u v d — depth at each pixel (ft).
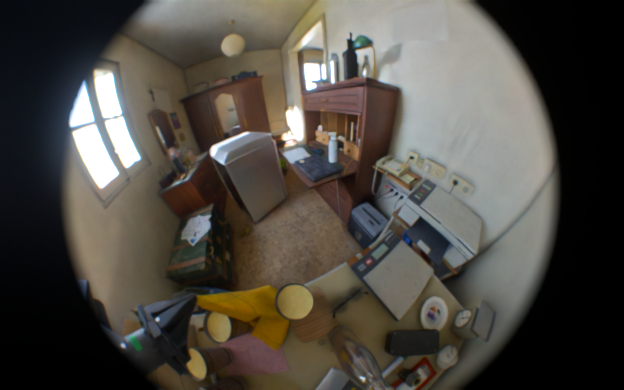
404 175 2.428
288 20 2.815
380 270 1.108
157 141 2.585
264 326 0.756
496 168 0.694
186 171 3.459
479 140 0.893
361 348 0.386
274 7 1.761
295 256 3.774
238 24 2.242
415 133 2.141
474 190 1.196
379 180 3.669
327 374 0.377
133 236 1.135
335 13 1.672
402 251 1.222
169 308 0.195
